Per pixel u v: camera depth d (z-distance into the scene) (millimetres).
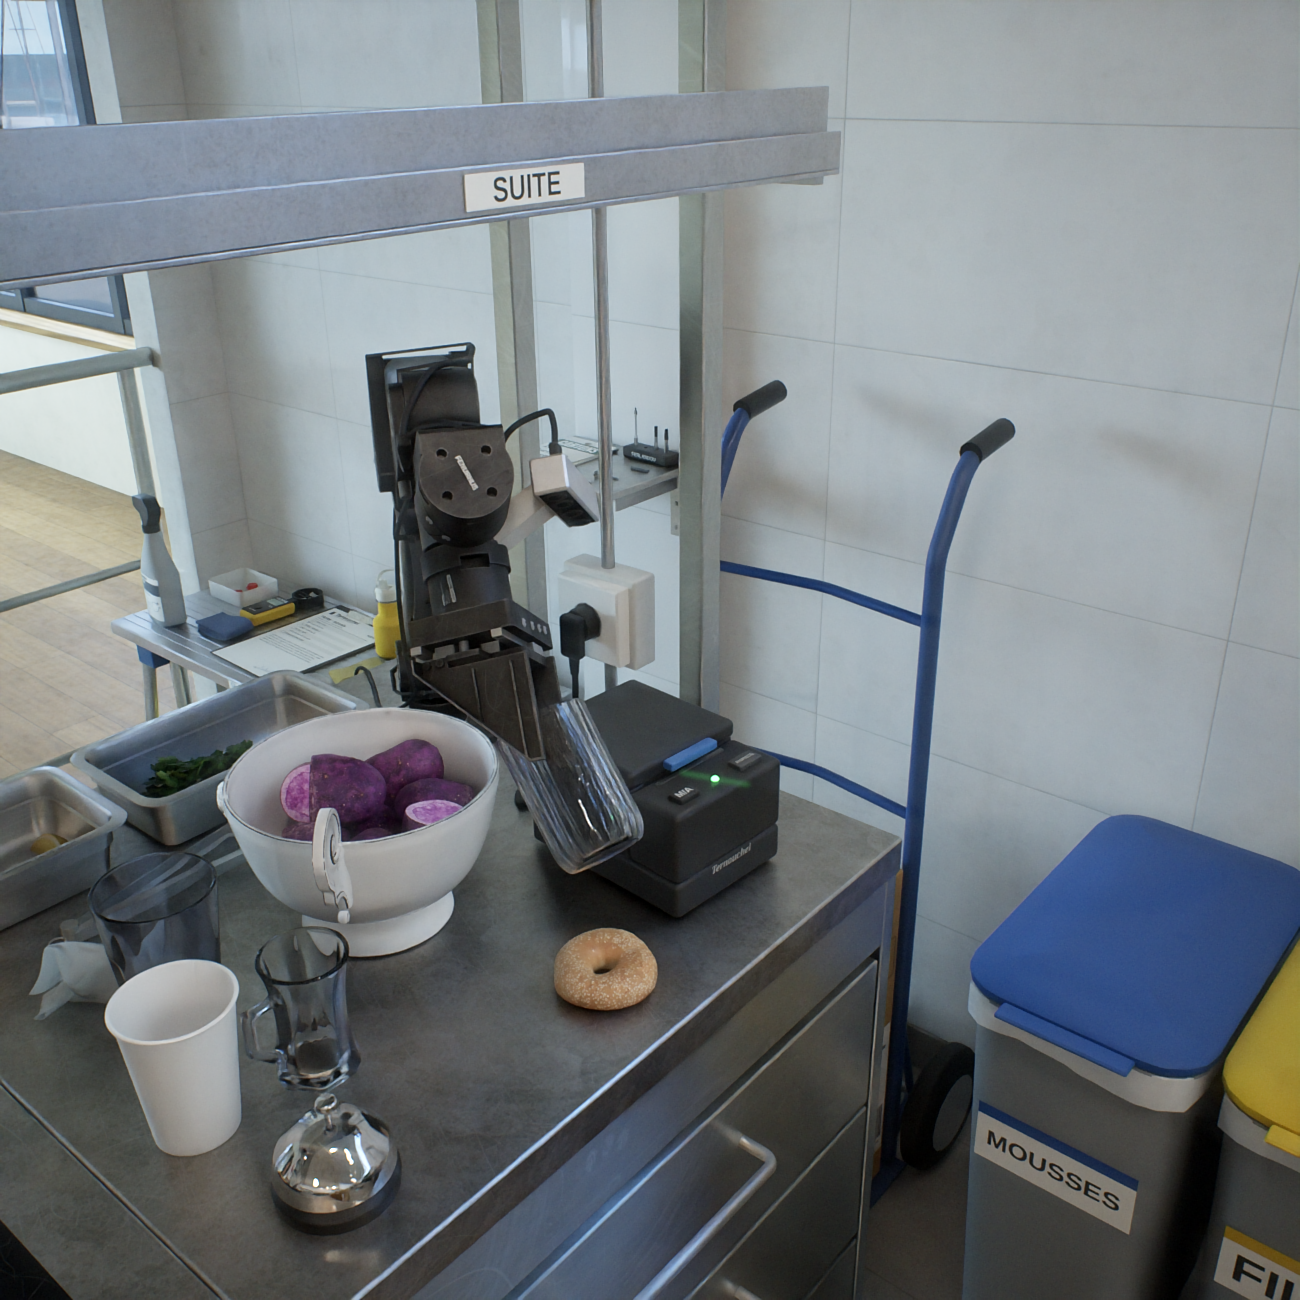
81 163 588
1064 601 1768
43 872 1130
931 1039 2179
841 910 1179
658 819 1095
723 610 2178
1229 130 1450
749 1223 1213
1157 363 1584
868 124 1726
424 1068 969
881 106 1706
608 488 1310
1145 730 1753
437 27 2167
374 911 1033
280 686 1441
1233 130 1447
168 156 618
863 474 1911
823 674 2083
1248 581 1599
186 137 623
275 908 1154
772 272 1899
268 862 1016
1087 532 1714
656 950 1092
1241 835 1713
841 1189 1370
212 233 632
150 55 2604
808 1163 1283
